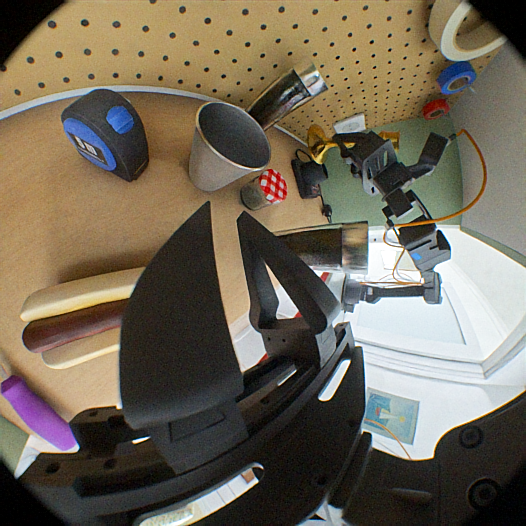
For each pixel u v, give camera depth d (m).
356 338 0.709
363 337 0.677
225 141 0.100
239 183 0.161
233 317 0.167
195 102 0.086
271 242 0.060
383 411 0.262
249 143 0.100
